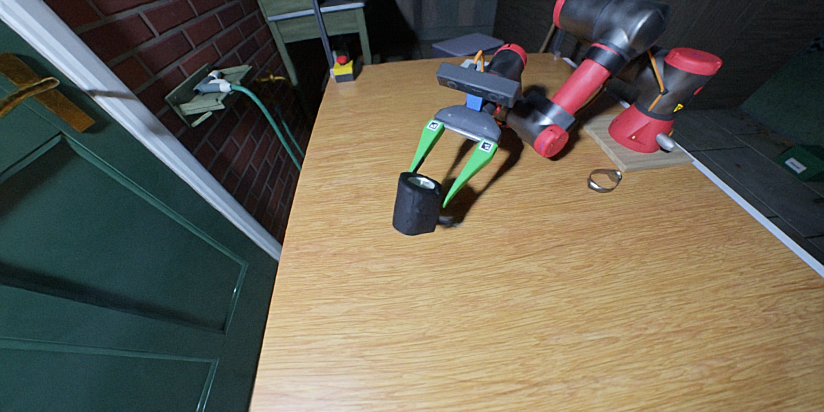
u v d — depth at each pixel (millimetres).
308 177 541
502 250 400
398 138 606
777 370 250
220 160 828
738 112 1756
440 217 451
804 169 1231
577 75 358
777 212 1124
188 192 679
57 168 389
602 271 359
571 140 566
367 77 851
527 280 363
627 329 302
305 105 1589
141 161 542
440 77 349
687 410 239
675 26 1258
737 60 1429
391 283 378
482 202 466
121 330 458
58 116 385
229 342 765
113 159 478
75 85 413
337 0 1240
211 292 737
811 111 1678
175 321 589
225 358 735
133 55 527
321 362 309
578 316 321
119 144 492
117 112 483
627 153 504
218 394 680
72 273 397
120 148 494
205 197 745
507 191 478
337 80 832
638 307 319
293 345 324
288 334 334
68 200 402
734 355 266
